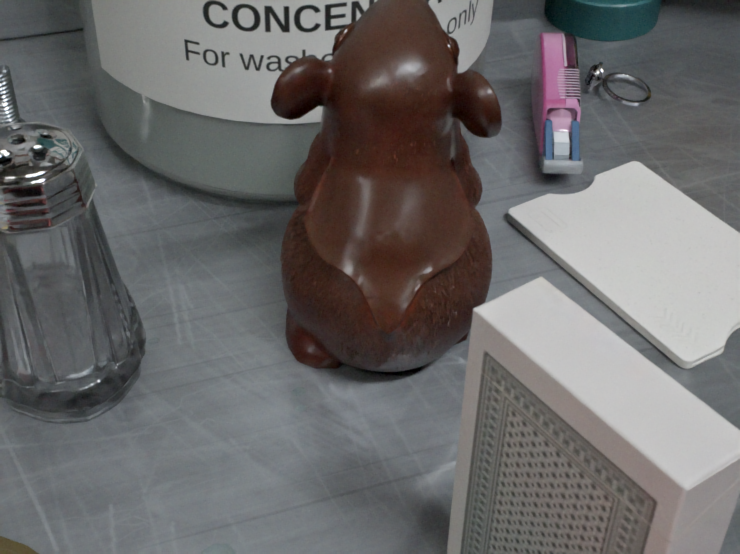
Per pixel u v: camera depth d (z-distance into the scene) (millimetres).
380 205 333
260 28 376
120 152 455
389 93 321
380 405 357
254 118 399
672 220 422
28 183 315
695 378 368
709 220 422
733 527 326
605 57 514
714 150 462
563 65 453
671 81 500
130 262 406
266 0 370
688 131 472
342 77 327
